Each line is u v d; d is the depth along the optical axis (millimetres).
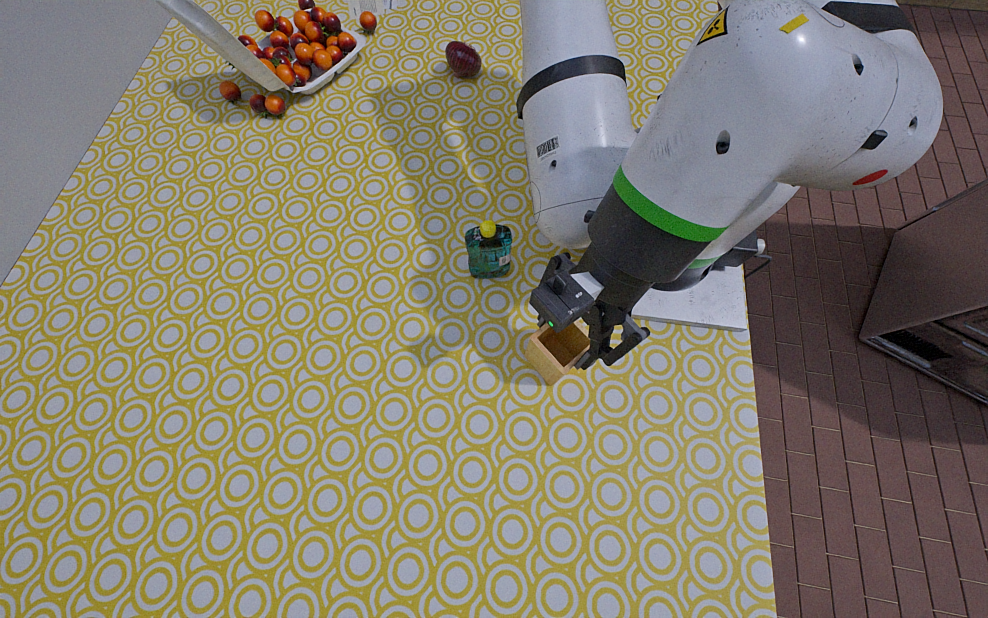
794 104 216
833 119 229
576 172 386
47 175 687
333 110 767
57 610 482
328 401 566
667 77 780
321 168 717
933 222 1409
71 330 613
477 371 577
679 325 596
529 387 567
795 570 1211
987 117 1829
